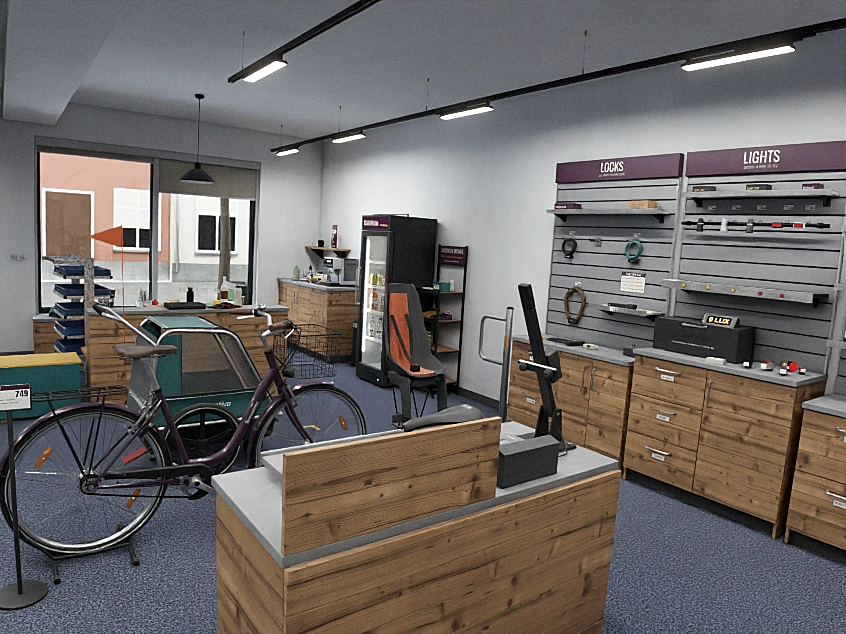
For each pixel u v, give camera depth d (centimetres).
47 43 340.4
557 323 490.3
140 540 278.5
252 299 800.8
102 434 418.5
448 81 484.9
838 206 320.5
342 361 718.3
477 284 572.1
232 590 168.5
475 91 511.4
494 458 174.6
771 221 350.3
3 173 606.3
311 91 543.5
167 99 602.6
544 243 502.2
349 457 143.9
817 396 324.9
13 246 620.9
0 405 215.9
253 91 553.6
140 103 626.8
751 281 361.2
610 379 402.5
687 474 354.9
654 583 267.8
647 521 332.3
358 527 148.3
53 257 563.5
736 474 330.5
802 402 312.0
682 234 397.3
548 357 219.0
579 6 317.2
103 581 242.8
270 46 417.2
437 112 468.7
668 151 407.4
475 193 570.9
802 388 309.2
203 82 527.3
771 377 312.5
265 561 146.3
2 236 613.5
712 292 356.5
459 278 593.6
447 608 168.8
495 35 371.2
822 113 327.9
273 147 780.8
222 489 171.1
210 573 255.7
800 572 281.1
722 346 350.8
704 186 373.4
